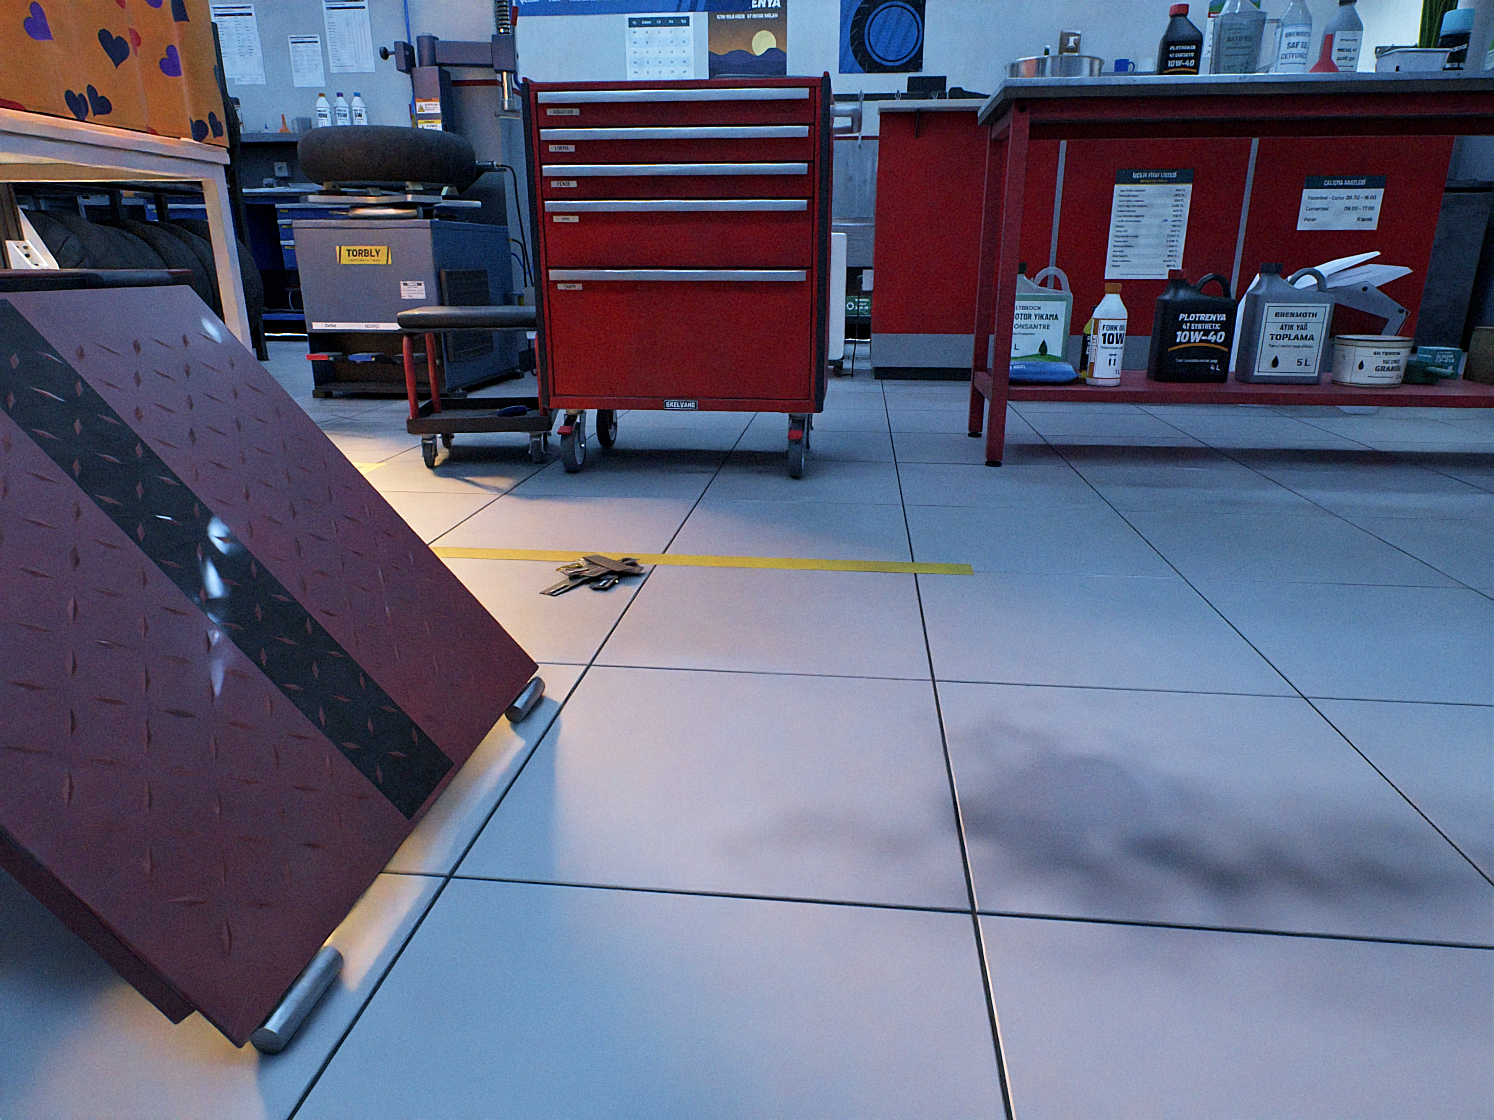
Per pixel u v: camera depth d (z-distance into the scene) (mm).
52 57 1559
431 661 1013
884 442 2752
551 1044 648
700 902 791
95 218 6262
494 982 703
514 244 4226
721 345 2227
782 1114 595
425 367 3648
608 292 2218
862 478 2304
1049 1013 675
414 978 707
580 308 2236
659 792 953
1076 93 2131
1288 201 3757
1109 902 790
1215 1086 616
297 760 789
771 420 3121
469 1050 643
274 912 688
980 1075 624
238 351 1077
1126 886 811
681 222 2153
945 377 4131
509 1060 635
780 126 2048
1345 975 711
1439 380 2535
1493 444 2728
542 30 5811
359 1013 677
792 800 939
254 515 930
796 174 2097
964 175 3851
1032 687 1186
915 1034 657
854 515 1974
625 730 1078
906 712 1120
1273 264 2411
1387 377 2373
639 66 5814
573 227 2181
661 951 735
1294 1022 667
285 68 6036
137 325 964
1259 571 1625
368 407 3384
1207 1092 611
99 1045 647
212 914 650
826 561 1674
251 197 5690
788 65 5727
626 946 740
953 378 4128
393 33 5906
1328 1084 617
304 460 1051
